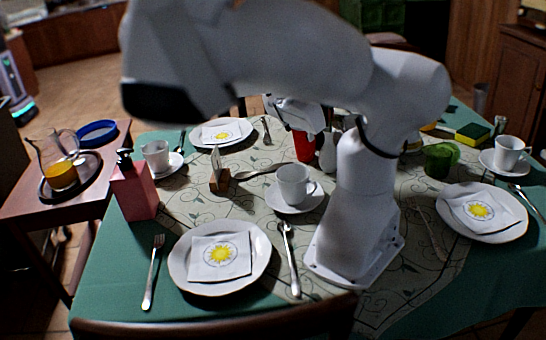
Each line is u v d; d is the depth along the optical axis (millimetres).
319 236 658
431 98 465
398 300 646
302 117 849
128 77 326
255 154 1047
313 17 324
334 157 904
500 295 692
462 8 2965
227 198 884
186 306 626
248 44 317
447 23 3270
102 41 5600
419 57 483
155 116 330
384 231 648
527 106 1934
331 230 647
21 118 3415
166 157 978
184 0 301
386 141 545
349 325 441
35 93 4359
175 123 342
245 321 416
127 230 814
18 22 5618
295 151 1041
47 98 4199
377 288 623
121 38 410
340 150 614
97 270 712
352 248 620
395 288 624
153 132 1242
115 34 5569
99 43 5610
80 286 676
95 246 775
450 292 653
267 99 922
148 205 813
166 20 301
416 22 3208
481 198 777
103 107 3623
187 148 1119
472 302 684
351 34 380
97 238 797
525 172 824
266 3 309
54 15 5198
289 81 346
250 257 700
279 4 307
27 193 1075
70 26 5371
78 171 1152
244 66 332
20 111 3383
